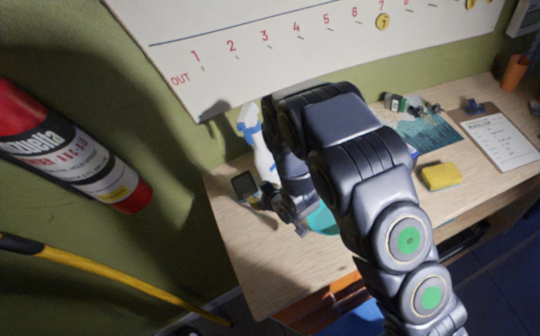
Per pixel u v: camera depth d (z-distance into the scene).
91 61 0.442
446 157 0.796
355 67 0.723
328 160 0.168
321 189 0.187
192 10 0.438
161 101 0.531
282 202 0.419
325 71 0.675
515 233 1.740
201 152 0.694
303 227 0.594
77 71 0.445
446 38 0.757
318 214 0.704
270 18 0.500
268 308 0.617
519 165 0.795
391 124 0.841
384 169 0.182
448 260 1.523
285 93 0.193
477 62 0.931
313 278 0.647
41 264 0.697
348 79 0.750
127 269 0.878
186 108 0.560
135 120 0.534
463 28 0.753
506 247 1.699
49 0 0.391
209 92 0.559
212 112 0.604
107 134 0.529
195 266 1.109
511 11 0.802
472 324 1.516
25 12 0.392
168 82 0.500
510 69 0.872
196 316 1.452
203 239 1.003
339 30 0.590
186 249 0.988
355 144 0.175
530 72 1.091
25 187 0.543
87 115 0.492
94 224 0.675
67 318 0.913
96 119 0.502
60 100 0.463
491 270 1.638
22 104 0.402
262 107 0.223
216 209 0.711
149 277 0.982
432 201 0.734
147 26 0.429
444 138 0.826
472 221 1.053
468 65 0.925
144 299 1.073
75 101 0.471
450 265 1.642
